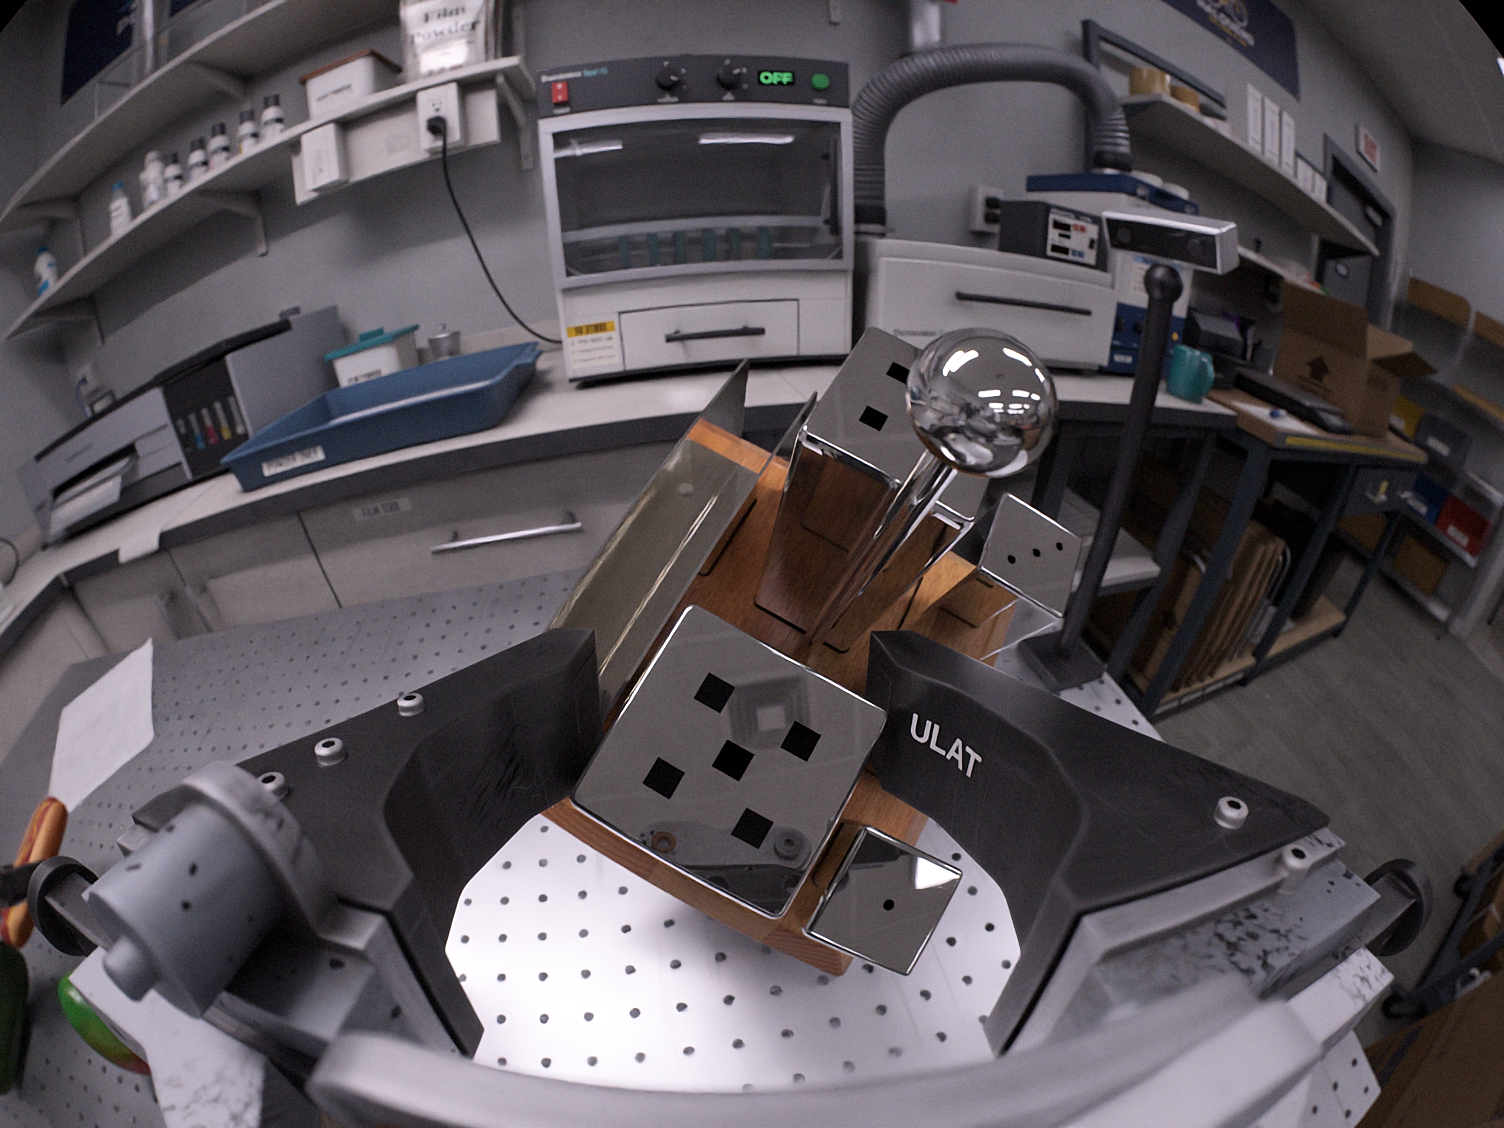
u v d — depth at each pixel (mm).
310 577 633
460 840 67
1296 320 877
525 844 313
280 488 545
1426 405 1277
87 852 225
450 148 656
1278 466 1103
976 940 250
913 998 228
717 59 477
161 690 414
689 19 708
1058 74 565
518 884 289
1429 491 1370
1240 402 831
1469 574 1152
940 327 717
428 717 67
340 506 589
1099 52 713
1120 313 768
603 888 290
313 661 461
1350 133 721
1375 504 929
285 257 803
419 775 59
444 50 534
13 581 476
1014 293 695
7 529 505
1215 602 986
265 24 349
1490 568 997
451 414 579
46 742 312
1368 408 785
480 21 525
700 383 712
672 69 467
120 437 536
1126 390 760
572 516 673
